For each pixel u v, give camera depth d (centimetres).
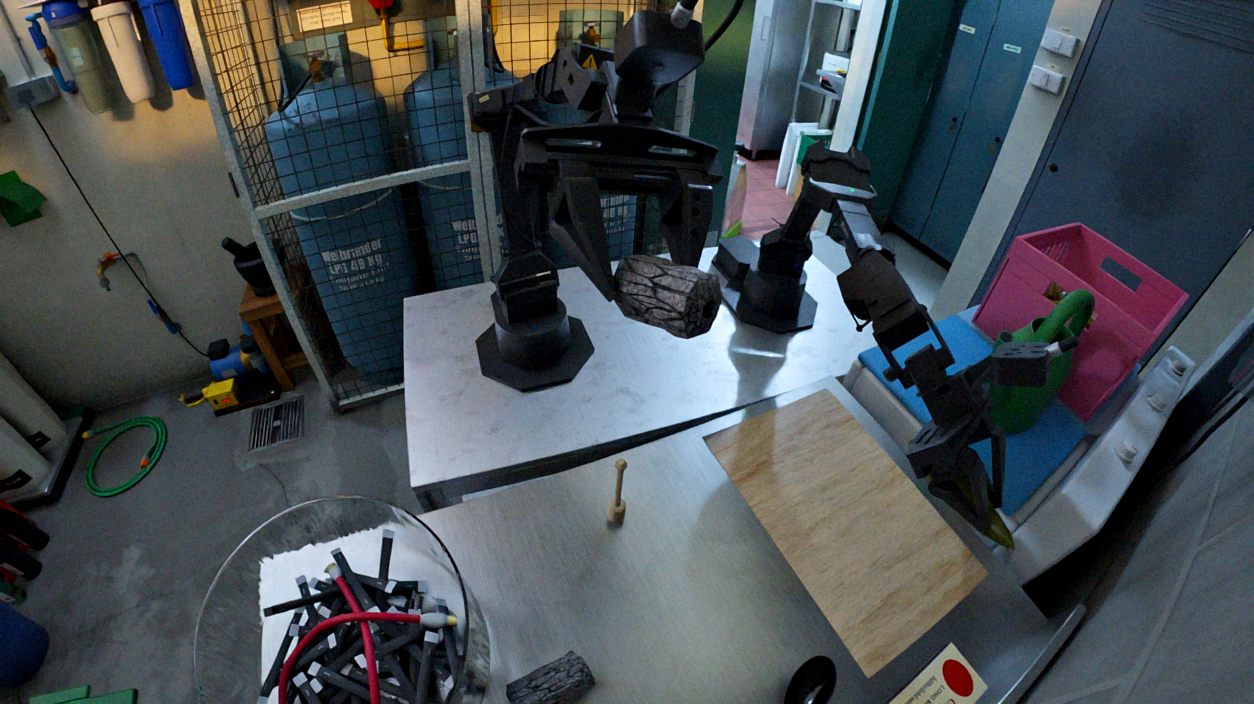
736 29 166.6
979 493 34.3
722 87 182.1
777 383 83.6
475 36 103.5
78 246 111.9
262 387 163.7
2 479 96.8
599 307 97.0
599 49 35.0
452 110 121.1
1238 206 81.0
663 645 43.8
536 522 53.7
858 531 53.8
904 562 50.3
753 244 109.4
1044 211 141.3
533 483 57.7
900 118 232.4
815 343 92.4
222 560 113.4
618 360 85.9
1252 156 74.4
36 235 101.4
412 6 124.7
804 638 44.2
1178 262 100.7
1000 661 40.0
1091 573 50.4
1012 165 147.9
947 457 34.1
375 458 149.1
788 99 348.7
